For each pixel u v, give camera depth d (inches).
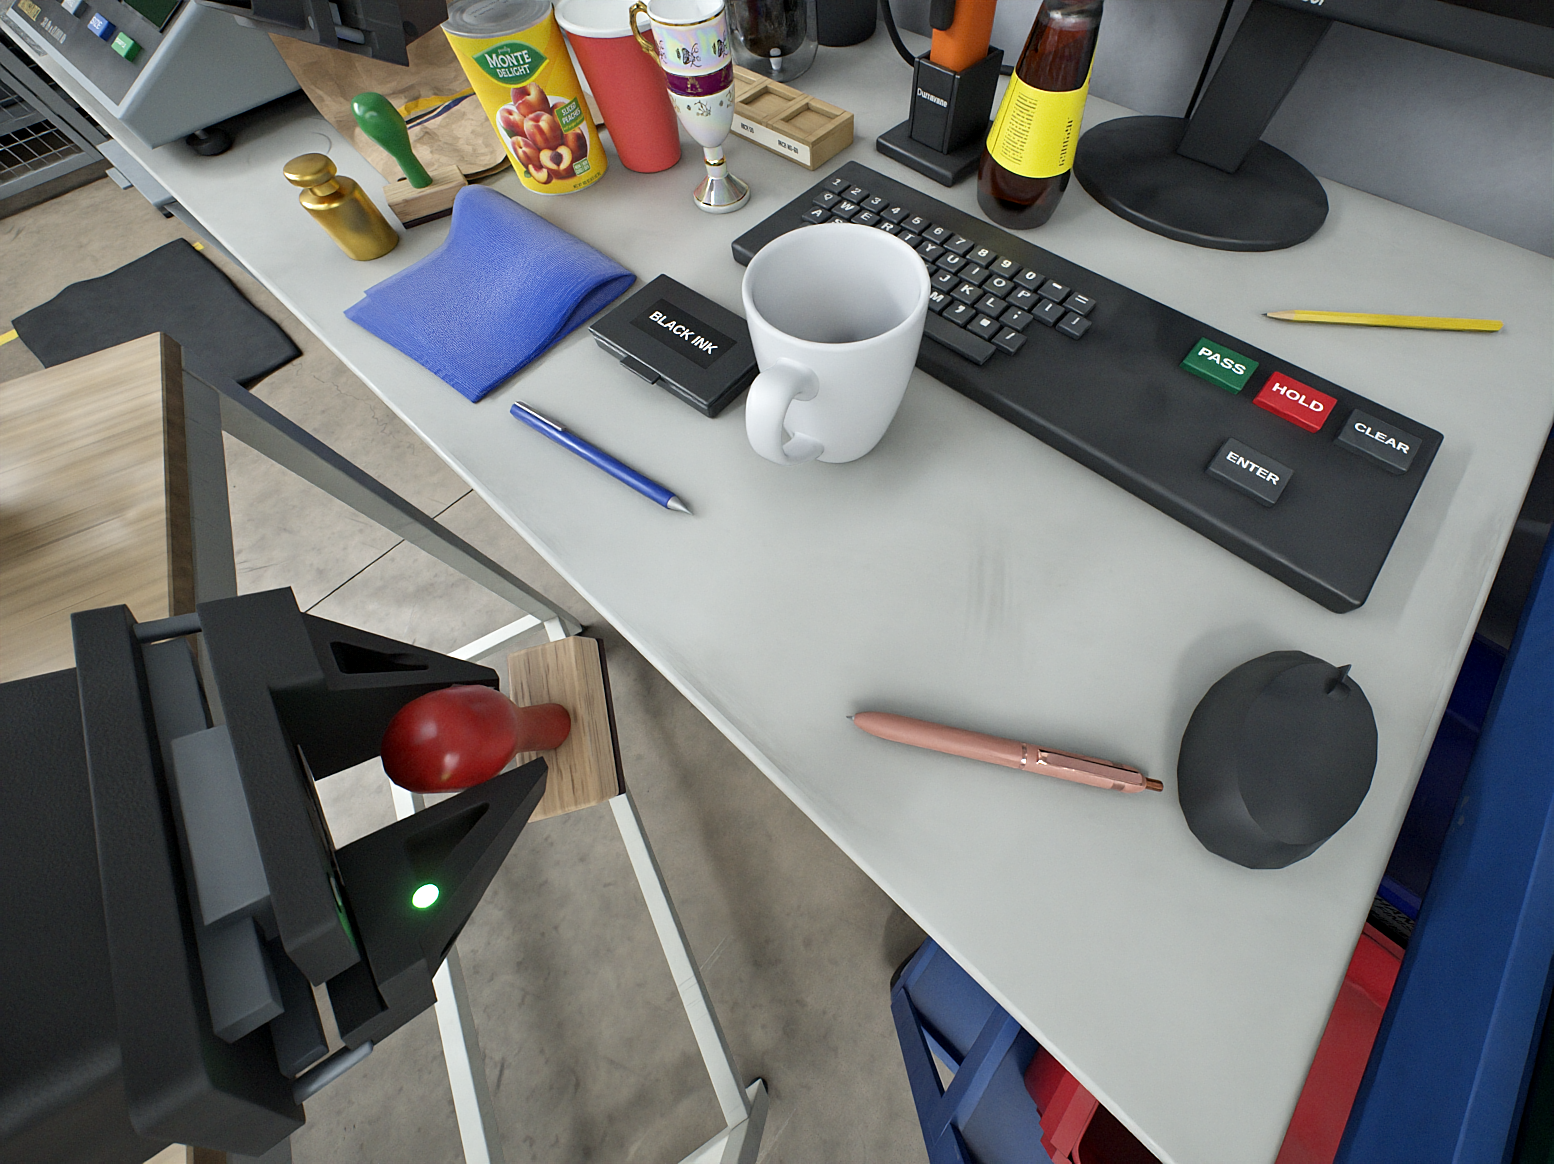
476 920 38.18
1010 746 9.03
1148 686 9.89
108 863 3.43
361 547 51.86
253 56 17.88
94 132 78.05
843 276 10.57
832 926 37.60
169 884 3.46
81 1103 3.00
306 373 62.26
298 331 65.41
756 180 17.22
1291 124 17.17
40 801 3.62
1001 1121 17.60
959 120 16.13
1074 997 7.91
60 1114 2.94
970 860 8.71
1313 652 10.11
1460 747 22.19
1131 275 14.86
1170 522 11.40
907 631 10.45
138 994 3.10
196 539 15.36
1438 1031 7.84
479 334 13.94
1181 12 17.04
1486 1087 7.10
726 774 42.14
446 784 5.12
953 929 8.31
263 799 3.95
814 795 9.18
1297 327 13.86
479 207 14.88
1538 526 20.29
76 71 17.94
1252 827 7.95
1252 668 9.35
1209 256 15.15
